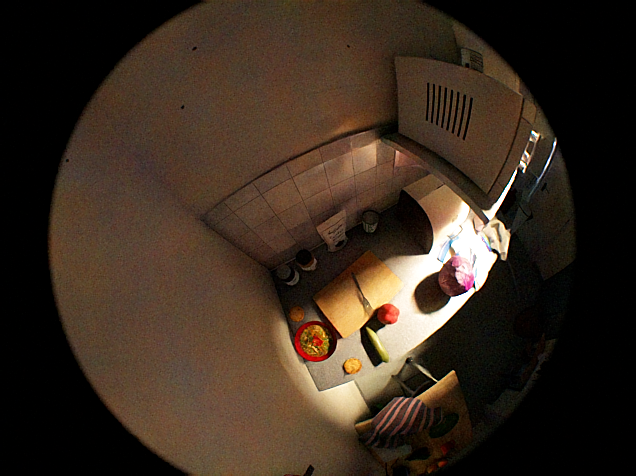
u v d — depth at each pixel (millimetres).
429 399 313
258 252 597
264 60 142
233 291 383
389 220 698
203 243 349
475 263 443
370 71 206
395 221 686
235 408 136
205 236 371
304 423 219
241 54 112
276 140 311
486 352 552
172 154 208
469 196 206
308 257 610
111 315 52
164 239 215
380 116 332
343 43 132
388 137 370
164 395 55
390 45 123
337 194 526
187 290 228
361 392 877
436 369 768
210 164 281
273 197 432
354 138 369
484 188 177
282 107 250
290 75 190
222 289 341
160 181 231
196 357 157
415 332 433
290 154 356
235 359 236
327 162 408
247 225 469
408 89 200
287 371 365
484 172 159
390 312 443
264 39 96
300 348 497
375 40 116
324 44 133
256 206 430
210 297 284
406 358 952
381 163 480
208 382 140
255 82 180
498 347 474
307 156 370
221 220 408
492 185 153
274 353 377
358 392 819
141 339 83
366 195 592
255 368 267
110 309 54
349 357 464
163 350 108
